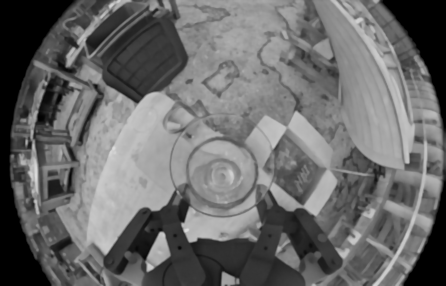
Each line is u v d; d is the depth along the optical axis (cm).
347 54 48.0
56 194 82.2
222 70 121.6
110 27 45.4
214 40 121.1
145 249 6.5
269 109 123.6
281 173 65.0
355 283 36.8
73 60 40.4
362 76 41.5
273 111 123.6
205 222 48.0
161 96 46.9
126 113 121.1
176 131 47.2
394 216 51.4
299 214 8.3
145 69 78.9
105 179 46.9
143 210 8.0
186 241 5.9
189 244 5.7
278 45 120.7
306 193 61.6
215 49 121.4
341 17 30.0
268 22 121.3
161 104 46.9
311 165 65.3
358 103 54.3
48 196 61.9
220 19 120.3
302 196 63.1
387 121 30.7
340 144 125.6
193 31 120.2
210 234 48.1
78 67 114.4
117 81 63.8
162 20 49.4
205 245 6.3
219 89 122.0
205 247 6.2
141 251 6.0
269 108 123.5
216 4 119.2
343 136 125.5
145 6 34.0
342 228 126.9
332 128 124.7
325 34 94.5
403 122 19.1
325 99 124.0
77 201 120.3
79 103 101.0
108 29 45.5
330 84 116.0
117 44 44.6
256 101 123.2
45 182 50.6
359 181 126.6
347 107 73.6
